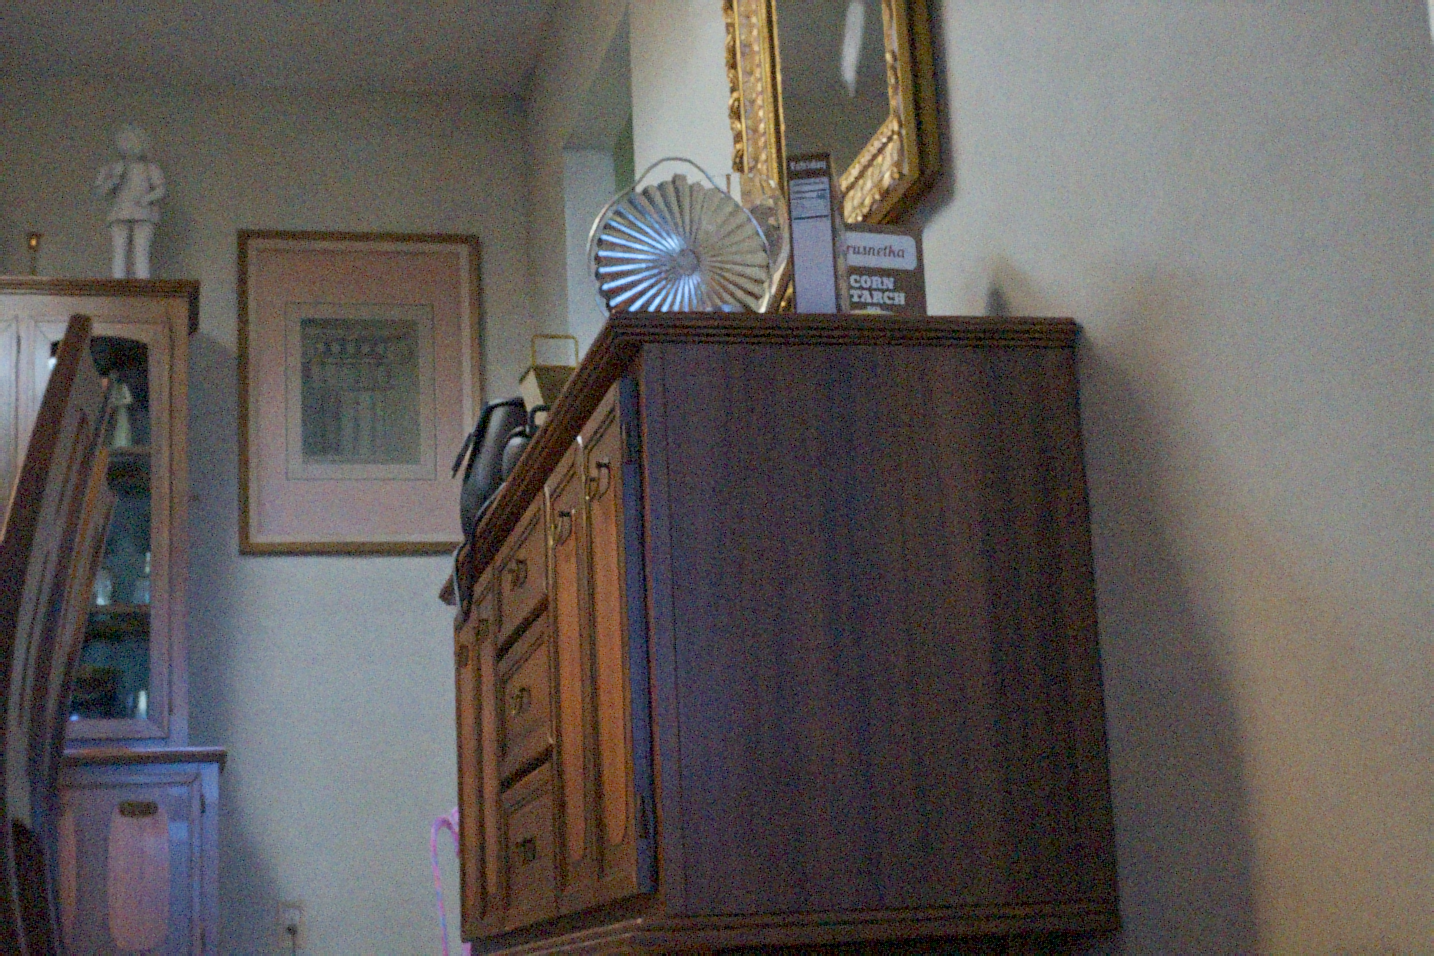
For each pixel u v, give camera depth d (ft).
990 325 7.998
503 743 10.653
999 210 8.875
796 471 7.809
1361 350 6.170
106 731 17.833
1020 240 8.655
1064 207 8.228
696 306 8.827
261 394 19.892
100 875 17.528
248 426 19.783
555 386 10.678
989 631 7.831
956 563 7.857
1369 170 6.130
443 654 19.812
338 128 20.589
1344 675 6.258
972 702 7.767
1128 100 7.677
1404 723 5.953
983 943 7.916
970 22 9.200
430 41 19.742
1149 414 7.510
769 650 7.662
